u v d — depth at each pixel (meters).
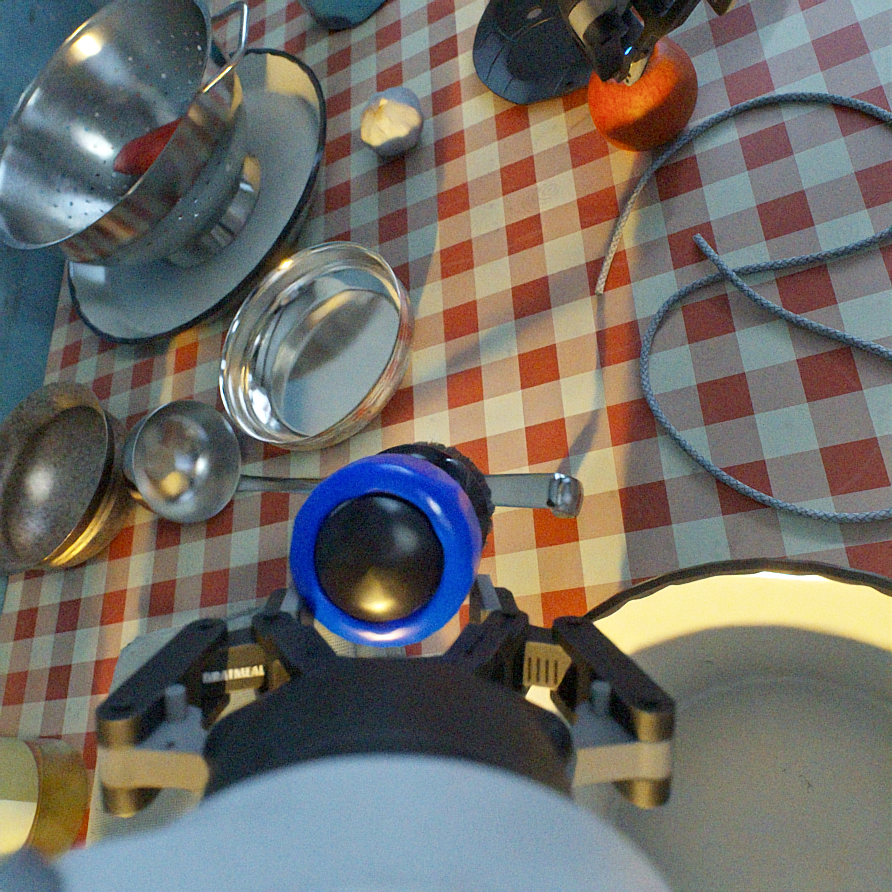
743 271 0.429
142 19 0.646
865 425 0.376
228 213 0.652
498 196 0.540
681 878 0.346
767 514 0.384
